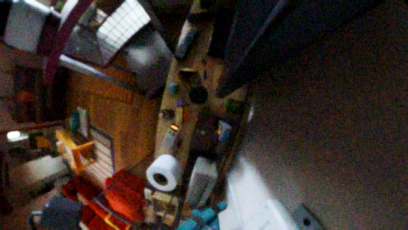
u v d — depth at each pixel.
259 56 0.051
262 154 0.220
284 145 0.153
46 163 1.263
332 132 0.062
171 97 0.400
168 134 0.395
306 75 0.113
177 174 0.367
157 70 0.760
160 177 0.391
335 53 0.050
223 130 0.229
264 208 0.108
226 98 0.371
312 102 0.101
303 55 0.115
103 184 1.403
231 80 0.119
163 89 0.838
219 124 0.290
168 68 0.746
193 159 0.415
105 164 1.253
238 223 0.164
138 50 0.757
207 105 0.385
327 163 0.059
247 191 0.218
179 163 0.429
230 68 0.117
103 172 1.312
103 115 1.107
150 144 1.034
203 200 0.297
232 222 0.203
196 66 0.369
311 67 0.100
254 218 0.114
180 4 0.650
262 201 0.148
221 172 0.415
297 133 0.126
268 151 0.199
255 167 0.230
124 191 0.789
